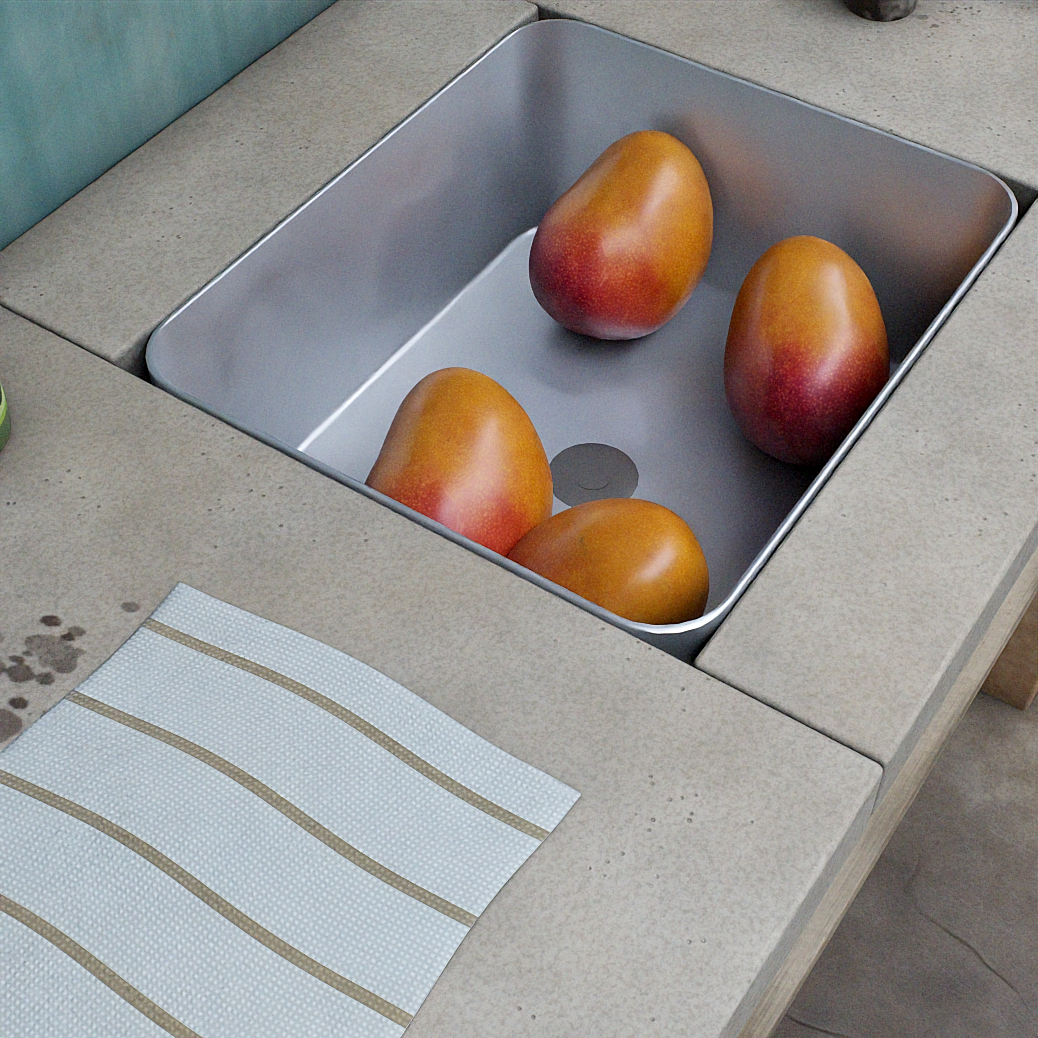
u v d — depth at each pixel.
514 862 0.692
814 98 1.050
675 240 1.082
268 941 0.669
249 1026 0.646
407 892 0.683
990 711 1.794
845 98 1.050
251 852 0.696
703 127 1.104
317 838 0.701
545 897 0.683
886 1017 1.565
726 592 1.011
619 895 0.683
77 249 0.955
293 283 1.004
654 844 0.699
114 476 0.838
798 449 1.020
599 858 0.695
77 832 0.703
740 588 0.790
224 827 0.704
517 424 0.957
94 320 0.915
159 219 0.973
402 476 0.937
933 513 0.820
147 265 0.946
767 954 0.667
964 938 1.618
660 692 0.750
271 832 0.703
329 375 1.087
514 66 1.118
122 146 1.013
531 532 0.925
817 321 1.007
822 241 1.036
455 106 1.076
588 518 0.892
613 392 1.124
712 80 1.074
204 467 0.842
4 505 0.826
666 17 1.111
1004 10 1.116
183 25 1.013
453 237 1.149
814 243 1.030
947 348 0.898
